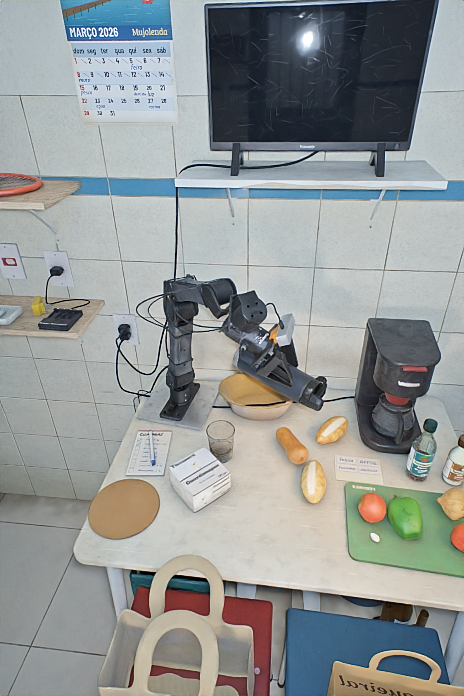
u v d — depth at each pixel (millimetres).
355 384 1553
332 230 1276
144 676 911
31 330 1339
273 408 1374
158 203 1299
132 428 1411
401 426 1222
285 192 1236
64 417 1827
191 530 1107
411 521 1051
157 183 1269
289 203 1251
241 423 1421
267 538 1086
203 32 1070
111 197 1308
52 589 1765
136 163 1247
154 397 1520
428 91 1077
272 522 1122
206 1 1039
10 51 1146
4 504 2099
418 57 936
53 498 2120
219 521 1127
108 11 1068
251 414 1401
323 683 1100
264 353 983
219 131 1057
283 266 1355
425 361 1145
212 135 1064
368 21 915
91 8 1070
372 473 1243
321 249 1310
